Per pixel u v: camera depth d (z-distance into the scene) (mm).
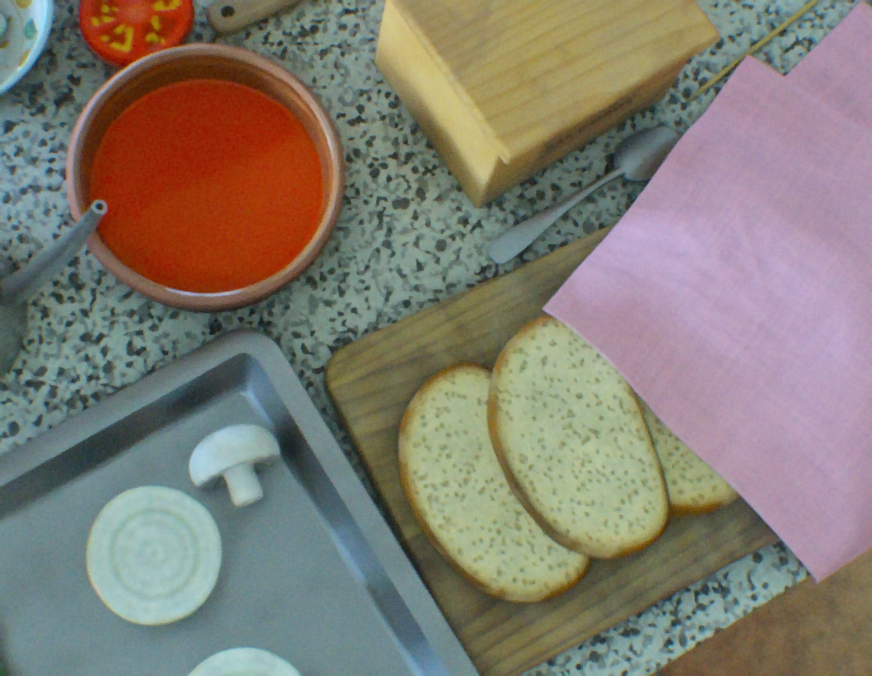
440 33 790
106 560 759
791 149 889
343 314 843
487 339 828
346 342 839
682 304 829
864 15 931
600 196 879
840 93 914
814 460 819
